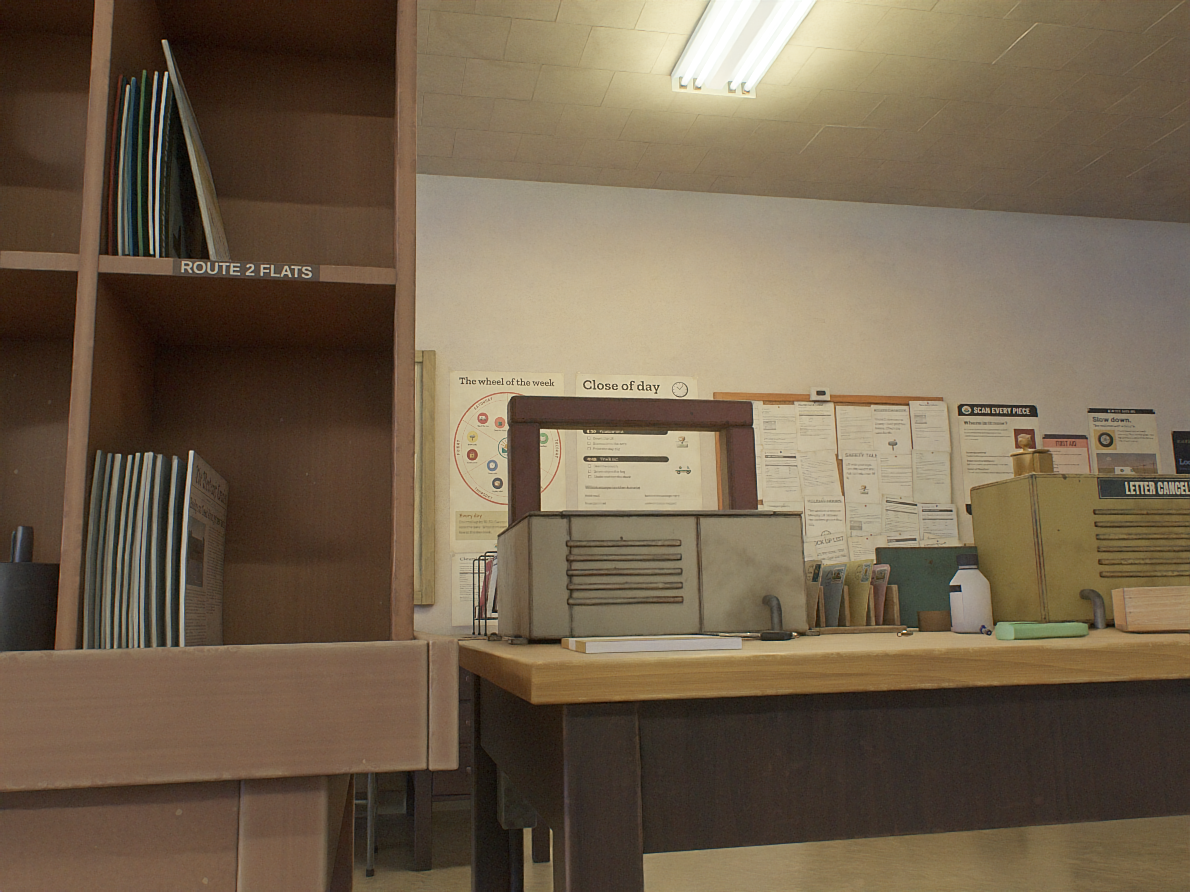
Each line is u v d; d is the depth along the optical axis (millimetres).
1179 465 5745
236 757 711
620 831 834
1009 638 1057
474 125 4638
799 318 5422
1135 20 3928
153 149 1042
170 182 1087
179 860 728
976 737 921
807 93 4423
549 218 5230
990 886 3166
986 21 3912
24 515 1195
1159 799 947
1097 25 3955
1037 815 920
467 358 5023
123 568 983
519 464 1547
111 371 1052
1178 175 5358
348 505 1272
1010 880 3230
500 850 1580
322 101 1351
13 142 1262
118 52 1065
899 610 1657
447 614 4801
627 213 5322
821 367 5401
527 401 1565
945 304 5615
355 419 1291
